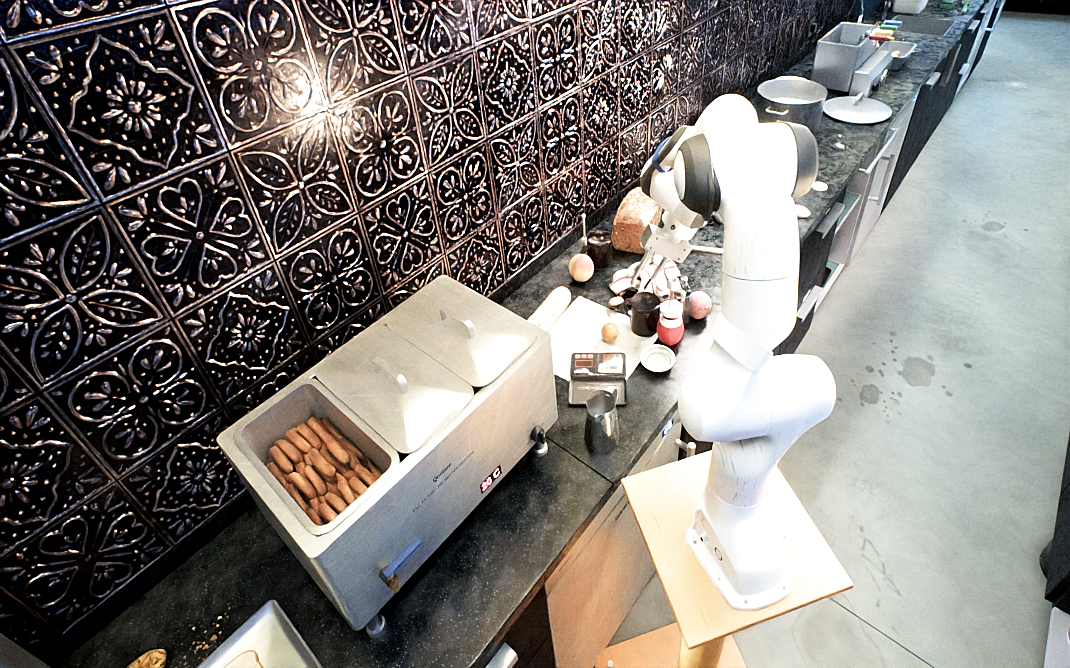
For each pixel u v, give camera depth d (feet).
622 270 5.670
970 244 10.789
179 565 3.871
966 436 7.645
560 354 5.091
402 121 4.088
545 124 5.339
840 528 6.838
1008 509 6.842
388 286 4.514
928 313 9.478
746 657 5.894
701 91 7.627
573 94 5.517
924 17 11.560
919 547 6.587
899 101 8.574
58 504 3.173
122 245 2.981
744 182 2.586
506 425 3.597
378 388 3.415
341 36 3.520
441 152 4.473
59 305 2.862
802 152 2.582
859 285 10.162
